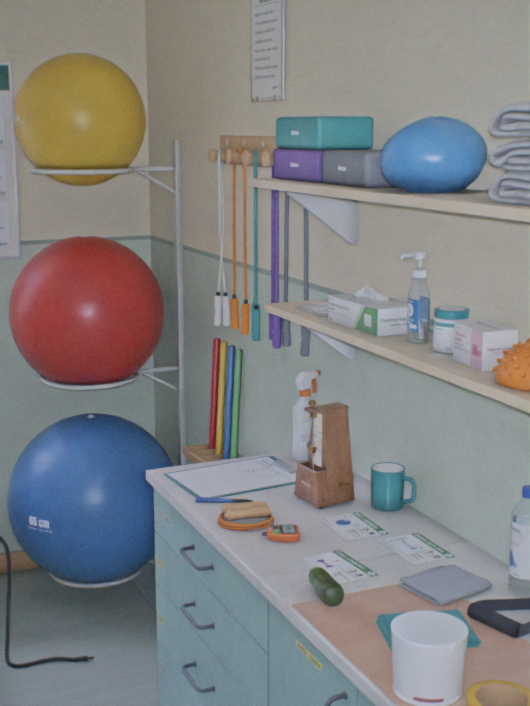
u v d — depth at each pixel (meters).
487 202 1.812
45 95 3.467
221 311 3.467
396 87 2.442
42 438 3.823
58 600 4.002
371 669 1.769
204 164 3.617
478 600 2.029
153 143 4.105
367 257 2.633
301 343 2.888
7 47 3.886
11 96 3.917
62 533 3.658
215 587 2.433
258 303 3.251
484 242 2.178
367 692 1.733
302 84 2.883
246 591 2.254
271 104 3.078
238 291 3.430
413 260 2.436
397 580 2.119
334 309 2.470
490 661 1.795
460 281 2.270
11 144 3.949
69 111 3.450
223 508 2.430
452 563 2.201
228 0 3.306
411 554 2.245
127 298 3.600
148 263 4.256
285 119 2.559
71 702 3.293
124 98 3.532
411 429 2.507
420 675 1.643
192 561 2.459
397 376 2.546
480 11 2.126
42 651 3.613
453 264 2.288
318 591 1.997
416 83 2.363
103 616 3.871
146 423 4.382
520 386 1.829
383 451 2.640
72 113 3.451
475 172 2.044
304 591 2.070
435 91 2.297
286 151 2.566
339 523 2.421
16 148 3.966
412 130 2.040
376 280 2.601
